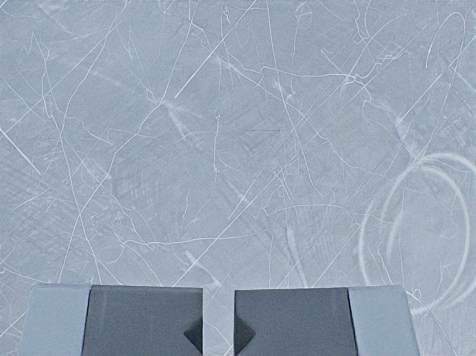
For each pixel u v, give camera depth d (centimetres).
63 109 47.6
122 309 9.5
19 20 46.6
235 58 49.4
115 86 48.1
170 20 48.3
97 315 9.4
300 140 50.9
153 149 49.0
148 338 9.2
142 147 48.9
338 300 9.7
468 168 53.5
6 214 47.7
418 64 51.9
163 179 49.4
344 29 50.6
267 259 51.3
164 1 48.1
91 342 9.1
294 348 9.2
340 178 51.7
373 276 53.0
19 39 46.7
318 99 50.8
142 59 48.2
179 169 49.5
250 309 9.5
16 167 47.5
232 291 51.1
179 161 49.4
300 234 51.6
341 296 9.7
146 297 9.6
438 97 52.4
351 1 50.5
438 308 54.2
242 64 49.5
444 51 52.1
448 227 53.7
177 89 48.9
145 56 48.3
